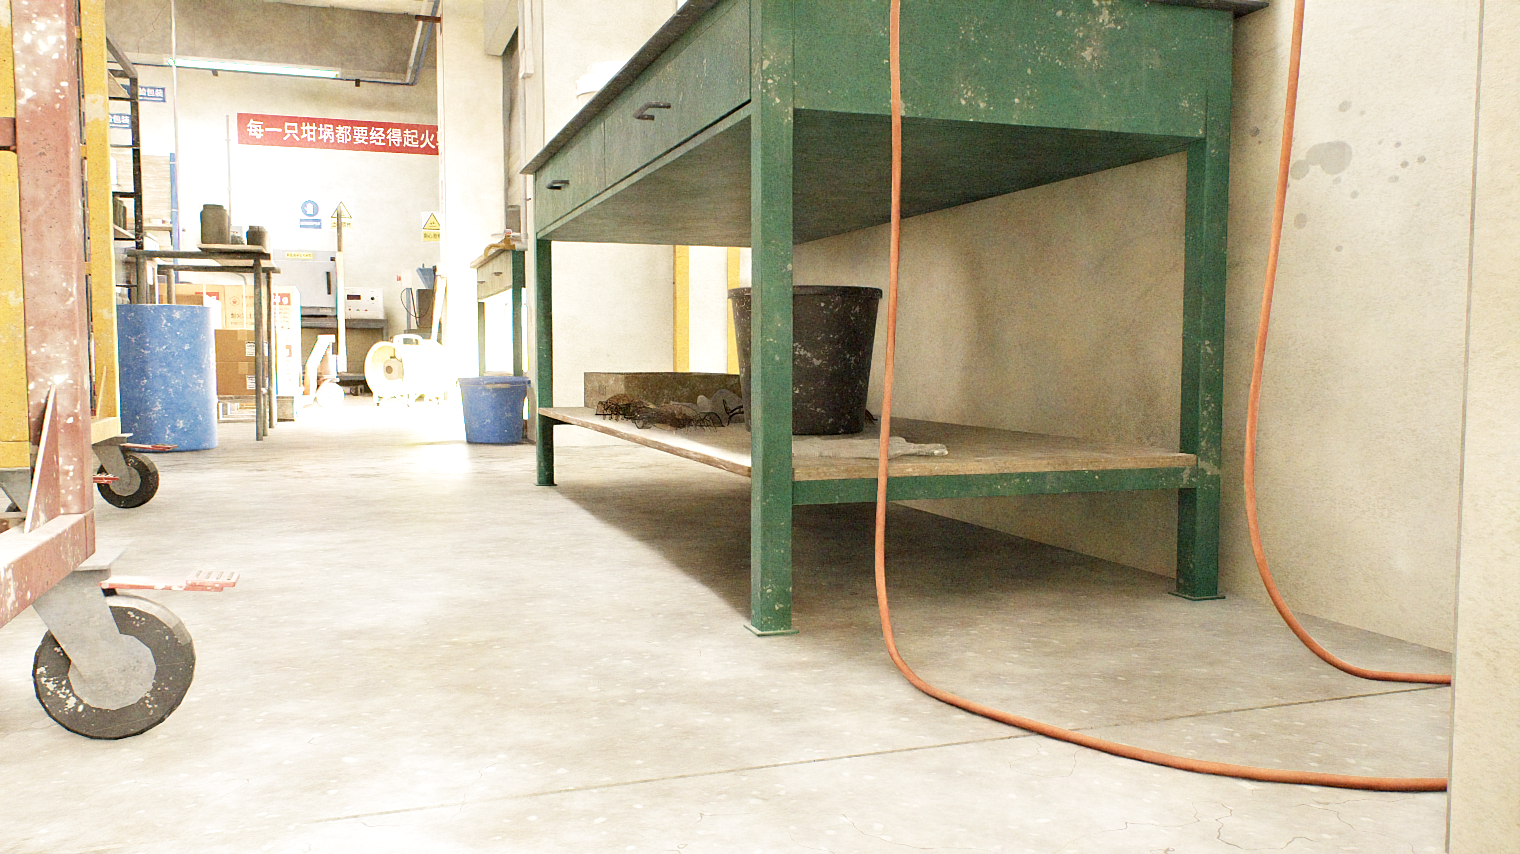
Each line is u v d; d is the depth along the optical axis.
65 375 0.995
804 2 1.387
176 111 7.610
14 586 0.788
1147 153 1.703
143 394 3.990
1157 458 1.591
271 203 9.963
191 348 4.058
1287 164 1.231
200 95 9.737
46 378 0.991
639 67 1.898
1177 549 1.656
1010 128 1.514
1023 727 1.055
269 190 9.951
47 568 0.875
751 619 1.453
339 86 10.079
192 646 1.060
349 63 10.093
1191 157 1.613
